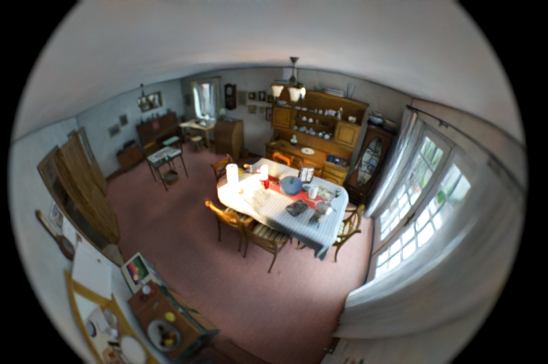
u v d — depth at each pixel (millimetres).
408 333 258
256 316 1337
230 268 1854
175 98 4373
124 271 1117
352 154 2726
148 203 2643
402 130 1733
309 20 319
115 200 2543
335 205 1860
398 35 195
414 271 589
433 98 731
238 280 1722
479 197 212
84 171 1311
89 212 1204
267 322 1276
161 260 1759
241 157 4243
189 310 1031
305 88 2548
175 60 918
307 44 659
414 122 1321
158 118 3870
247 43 720
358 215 1708
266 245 1560
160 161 2668
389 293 753
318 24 340
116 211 2299
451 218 433
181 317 740
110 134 2776
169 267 1702
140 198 2724
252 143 4009
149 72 1113
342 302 1423
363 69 1030
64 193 1950
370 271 1660
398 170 1913
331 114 2408
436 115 853
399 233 1394
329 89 2079
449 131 633
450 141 695
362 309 923
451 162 695
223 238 2240
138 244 1865
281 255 2062
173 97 4285
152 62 716
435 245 504
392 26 167
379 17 158
